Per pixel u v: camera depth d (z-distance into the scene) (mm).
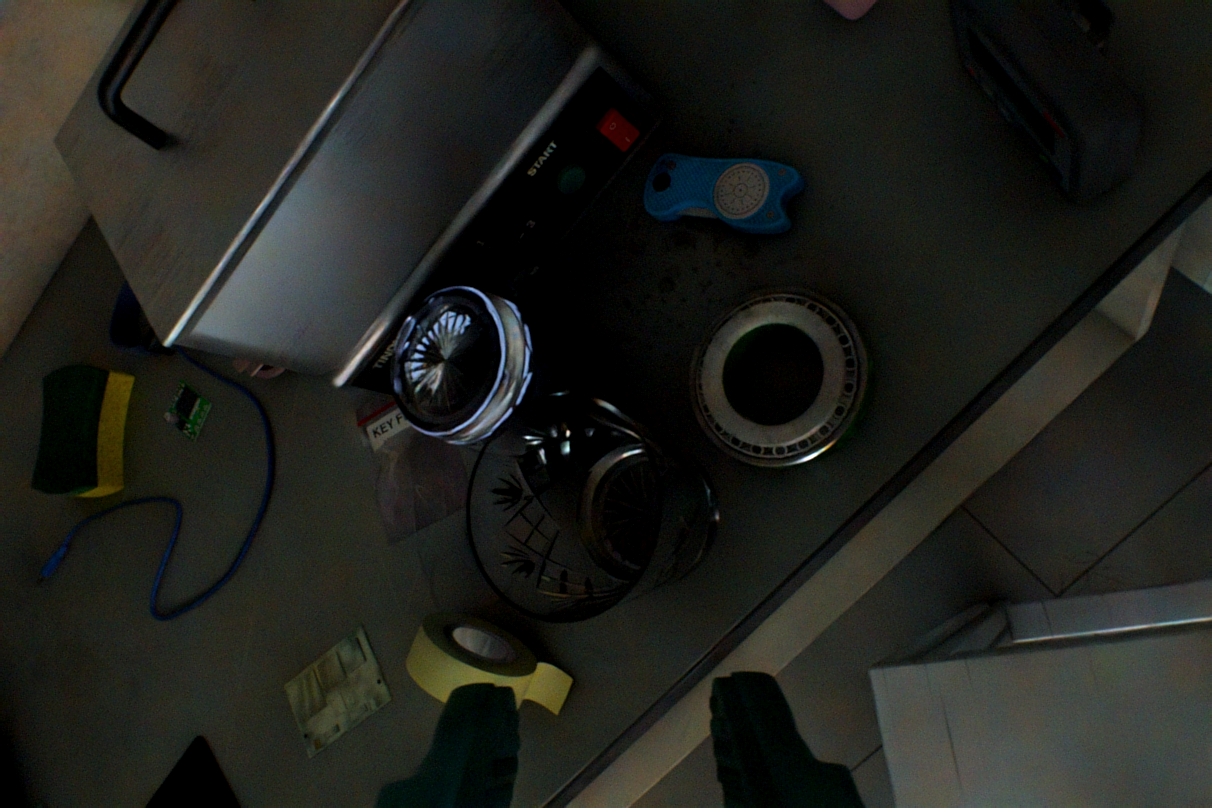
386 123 294
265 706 473
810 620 1000
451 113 308
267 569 487
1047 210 309
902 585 1046
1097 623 818
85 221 644
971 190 323
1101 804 403
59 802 558
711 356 345
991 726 431
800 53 366
